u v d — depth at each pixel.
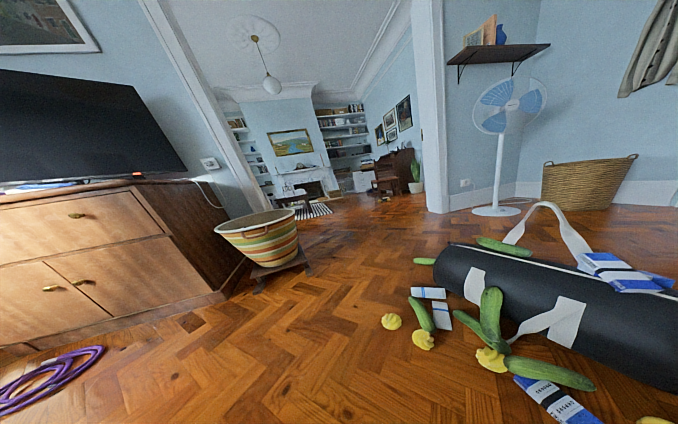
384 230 1.505
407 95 2.769
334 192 4.251
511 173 1.763
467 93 1.362
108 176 0.826
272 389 0.457
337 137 4.334
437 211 1.735
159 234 0.707
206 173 1.120
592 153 1.292
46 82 0.696
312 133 4.062
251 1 1.854
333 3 2.022
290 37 2.389
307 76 3.334
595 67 1.153
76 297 0.687
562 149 1.427
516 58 1.316
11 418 0.494
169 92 0.949
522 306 0.442
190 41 2.198
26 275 0.623
